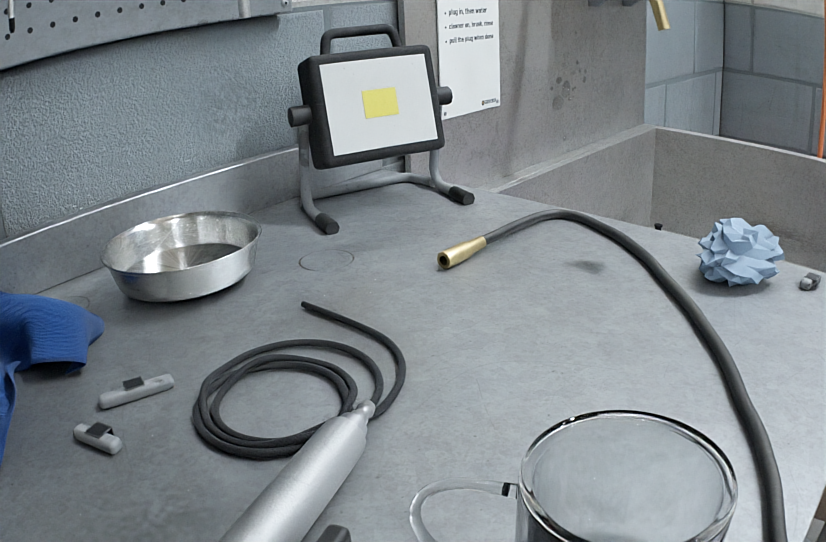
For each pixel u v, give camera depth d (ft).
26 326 1.465
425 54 2.395
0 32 1.596
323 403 1.368
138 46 2.050
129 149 2.135
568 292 1.789
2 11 1.576
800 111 6.083
